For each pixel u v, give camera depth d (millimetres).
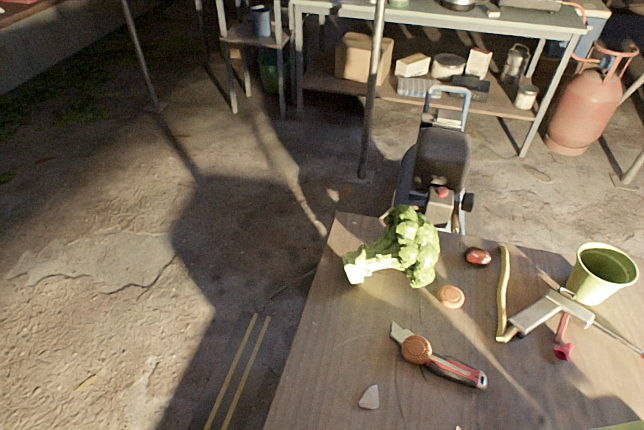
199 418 1312
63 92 2861
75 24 3285
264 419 1317
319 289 730
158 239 1875
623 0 4377
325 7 2116
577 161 2383
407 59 2512
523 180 2245
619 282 693
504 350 651
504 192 2167
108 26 3629
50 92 2846
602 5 2621
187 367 1438
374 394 581
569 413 582
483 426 568
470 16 1955
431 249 662
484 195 2146
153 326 1553
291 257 1813
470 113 2760
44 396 1356
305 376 614
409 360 608
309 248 1853
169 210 2016
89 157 2319
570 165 2353
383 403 588
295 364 628
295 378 612
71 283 1689
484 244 817
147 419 1311
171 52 3388
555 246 1892
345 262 708
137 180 2179
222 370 1428
